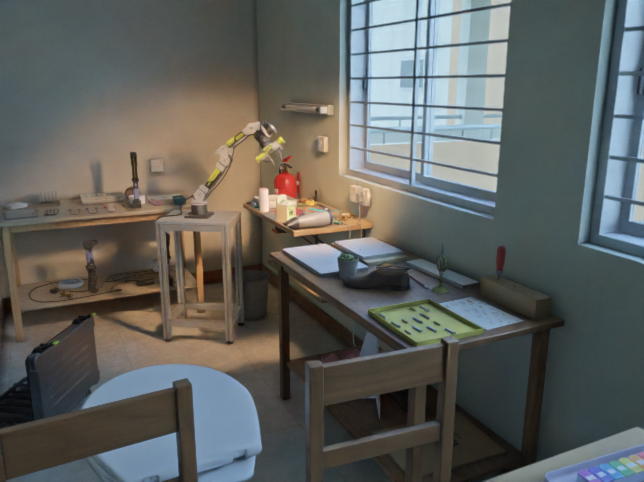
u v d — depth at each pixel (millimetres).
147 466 1483
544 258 2069
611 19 1771
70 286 3892
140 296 4348
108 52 3954
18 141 3843
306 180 3829
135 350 3464
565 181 1950
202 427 1652
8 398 2809
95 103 3991
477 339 1834
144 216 3732
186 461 1303
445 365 1495
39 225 3479
